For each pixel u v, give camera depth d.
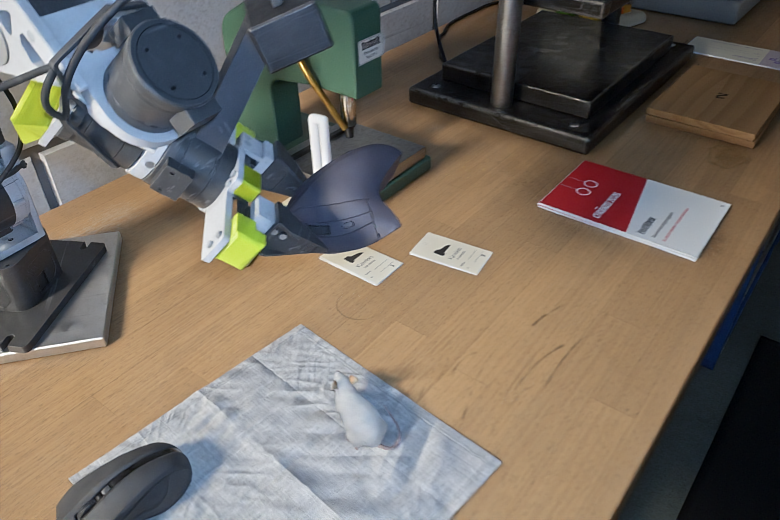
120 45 0.393
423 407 0.621
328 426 0.603
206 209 0.488
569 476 0.560
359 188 0.523
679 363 0.662
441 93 1.126
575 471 0.564
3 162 0.637
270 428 0.603
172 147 0.452
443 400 0.628
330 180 0.525
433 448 0.582
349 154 0.533
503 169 0.976
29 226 0.708
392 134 1.072
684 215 0.864
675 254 0.805
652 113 1.085
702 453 1.582
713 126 1.035
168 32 0.393
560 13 1.506
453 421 0.608
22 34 0.395
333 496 0.545
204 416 0.614
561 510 0.535
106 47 0.916
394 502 0.541
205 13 1.024
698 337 0.691
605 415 0.611
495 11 1.580
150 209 0.902
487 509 0.536
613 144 1.034
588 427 0.600
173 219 0.882
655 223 0.850
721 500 1.477
